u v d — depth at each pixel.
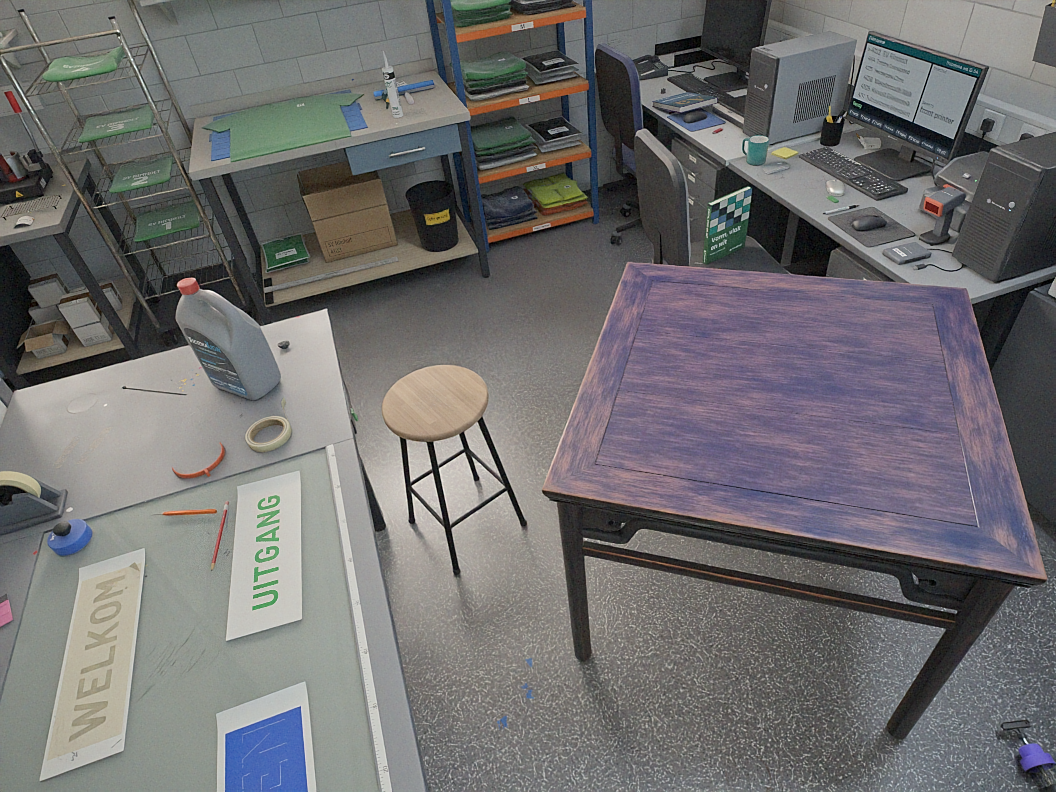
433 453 2.007
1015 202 1.856
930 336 1.737
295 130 3.074
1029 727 1.751
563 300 3.462
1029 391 2.100
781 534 1.344
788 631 2.039
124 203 3.475
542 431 2.771
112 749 1.063
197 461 1.532
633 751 1.828
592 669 2.008
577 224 4.046
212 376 1.676
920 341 1.727
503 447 2.724
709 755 1.803
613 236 3.801
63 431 1.655
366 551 1.302
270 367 1.662
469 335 3.313
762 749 1.802
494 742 1.880
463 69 3.406
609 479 1.482
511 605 2.191
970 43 2.436
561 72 3.484
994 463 1.417
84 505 1.463
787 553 1.444
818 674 1.935
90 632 1.224
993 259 1.972
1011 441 2.218
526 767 1.824
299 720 1.069
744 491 1.423
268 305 3.377
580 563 1.686
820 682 1.918
